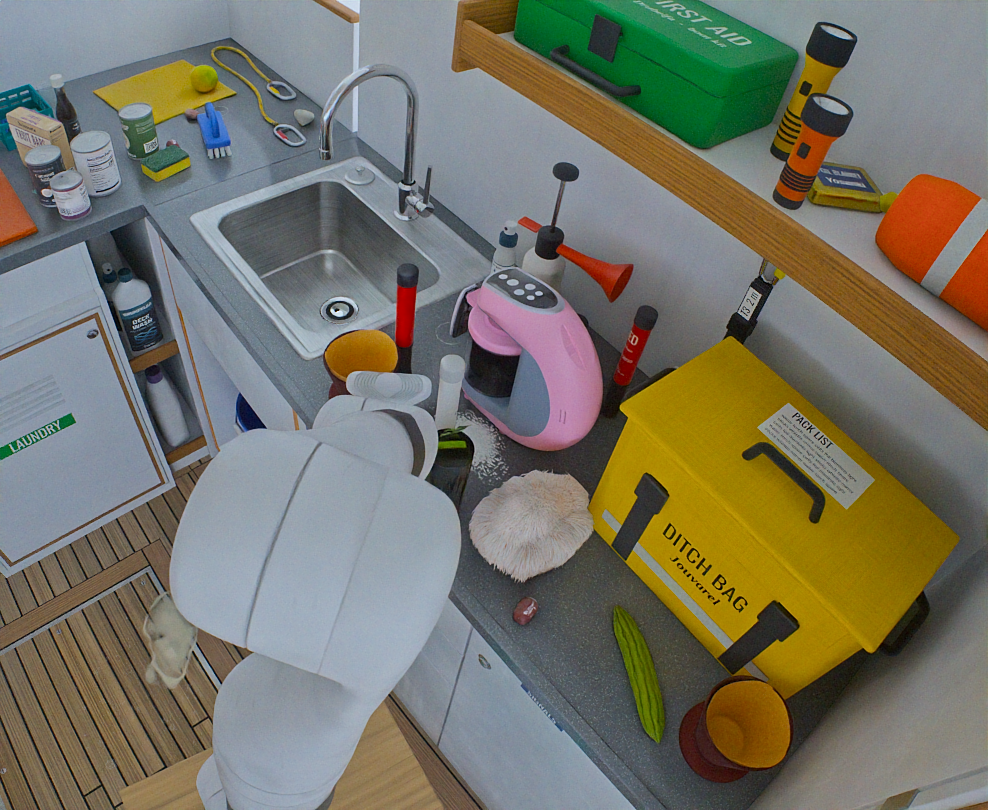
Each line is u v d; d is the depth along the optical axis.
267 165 1.554
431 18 1.266
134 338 1.651
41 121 1.358
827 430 0.889
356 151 1.627
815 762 0.753
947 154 0.709
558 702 0.872
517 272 1.034
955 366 0.581
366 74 1.159
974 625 0.661
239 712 0.374
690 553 0.890
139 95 1.702
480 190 1.401
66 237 1.322
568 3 0.807
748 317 0.983
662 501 0.878
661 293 1.156
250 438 0.274
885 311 0.614
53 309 1.394
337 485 0.266
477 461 1.112
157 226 1.369
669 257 1.107
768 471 0.833
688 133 0.771
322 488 0.263
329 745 0.339
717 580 0.868
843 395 0.965
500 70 0.857
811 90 0.721
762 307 0.980
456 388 0.939
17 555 1.746
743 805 0.821
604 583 1.004
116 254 1.692
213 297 1.249
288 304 1.545
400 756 0.870
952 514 0.899
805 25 0.764
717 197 0.705
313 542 0.251
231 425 2.020
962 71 0.658
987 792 0.397
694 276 1.085
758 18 0.805
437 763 1.644
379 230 1.499
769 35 0.805
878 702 0.740
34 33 1.597
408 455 0.489
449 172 1.452
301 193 1.524
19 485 1.605
